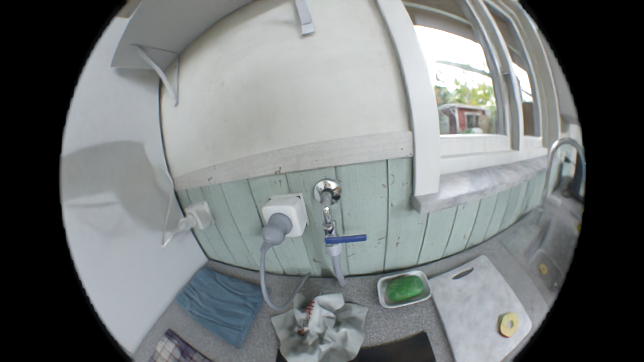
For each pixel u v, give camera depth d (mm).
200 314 186
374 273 344
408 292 219
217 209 349
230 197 326
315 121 252
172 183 330
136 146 198
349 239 222
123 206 145
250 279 356
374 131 243
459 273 224
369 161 259
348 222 302
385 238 309
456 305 149
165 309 155
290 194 288
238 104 257
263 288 154
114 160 119
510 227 224
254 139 276
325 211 239
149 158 252
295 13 180
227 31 198
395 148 236
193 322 164
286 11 179
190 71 237
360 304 253
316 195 282
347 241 224
